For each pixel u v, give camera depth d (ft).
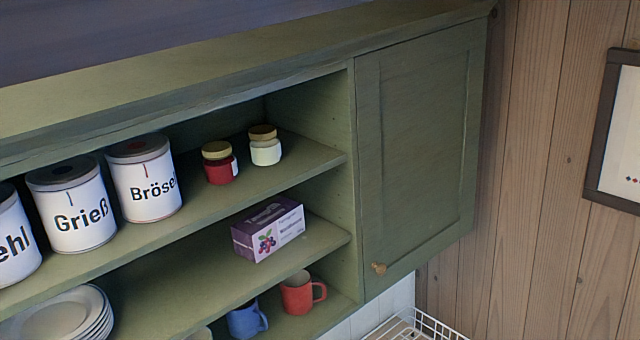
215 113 4.047
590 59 4.326
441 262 6.519
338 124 3.728
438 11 3.865
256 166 3.669
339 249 4.301
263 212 3.977
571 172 4.813
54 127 2.274
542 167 5.012
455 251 6.271
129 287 3.668
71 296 3.347
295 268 3.772
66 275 2.688
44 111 2.415
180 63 3.018
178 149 3.928
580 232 4.968
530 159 5.076
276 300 4.485
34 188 2.674
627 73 4.121
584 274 5.101
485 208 5.700
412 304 7.177
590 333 5.296
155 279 3.730
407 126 4.117
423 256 4.837
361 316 6.385
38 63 0.325
